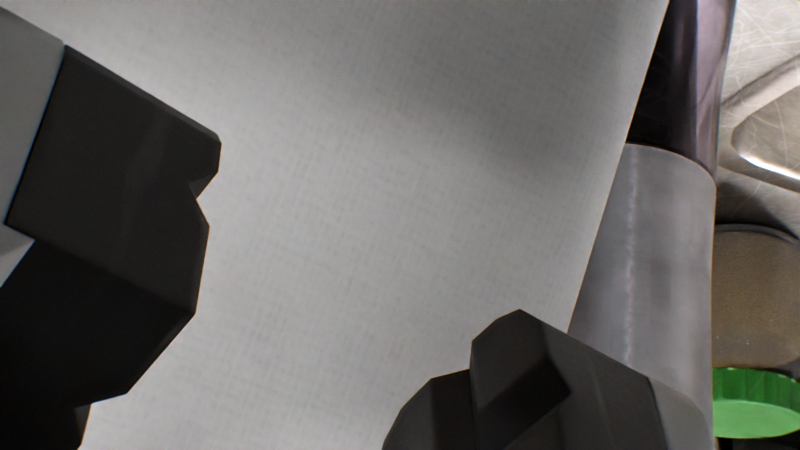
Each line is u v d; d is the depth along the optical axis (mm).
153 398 144
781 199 549
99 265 54
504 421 76
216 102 143
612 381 76
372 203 160
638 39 178
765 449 2838
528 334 76
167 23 137
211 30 141
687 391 307
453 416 81
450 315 167
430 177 164
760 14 425
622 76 177
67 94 61
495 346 79
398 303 163
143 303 55
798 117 529
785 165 519
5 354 57
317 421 158
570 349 76
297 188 153
